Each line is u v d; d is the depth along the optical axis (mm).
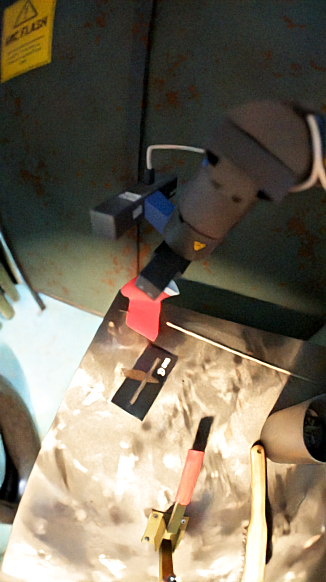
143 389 304
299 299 633
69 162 496
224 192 129
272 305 692
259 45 189
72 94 340
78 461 218
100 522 157
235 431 274
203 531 159
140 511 179
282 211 450
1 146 470
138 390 299
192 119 356
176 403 301
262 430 270
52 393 969
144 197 192
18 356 1064
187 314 418
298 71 204
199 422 283
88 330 1273
